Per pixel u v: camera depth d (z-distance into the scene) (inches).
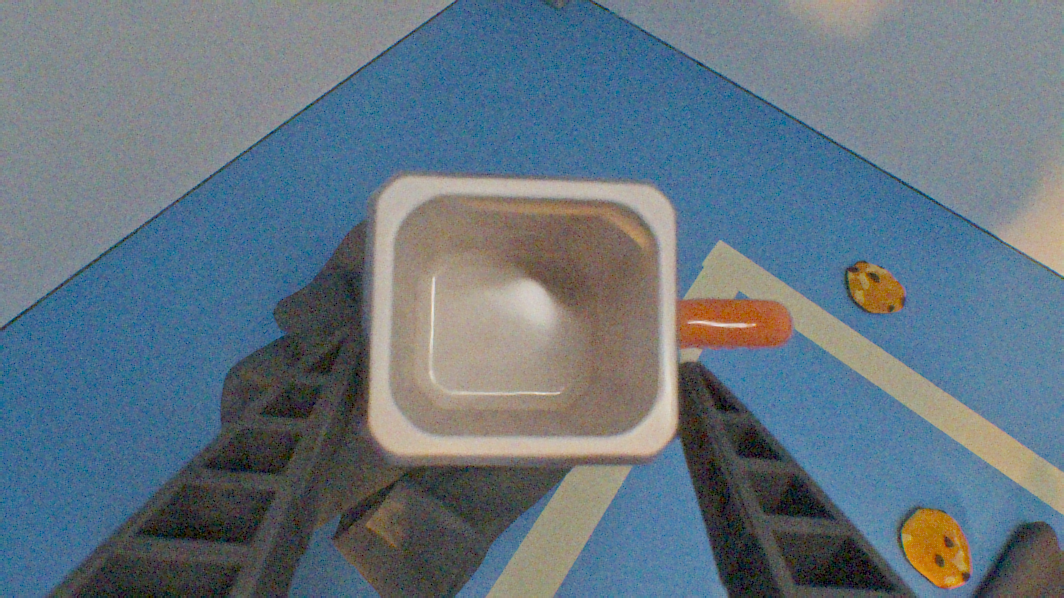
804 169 20.31
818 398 16.24
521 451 5.38
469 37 21.28
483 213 6.96
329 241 16.60
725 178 19.64
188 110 15.11
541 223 7.47
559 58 21.36
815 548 4.52
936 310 18.19
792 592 3.92
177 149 15.55
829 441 15.68
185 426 13.78
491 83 20.33
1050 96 16.29
